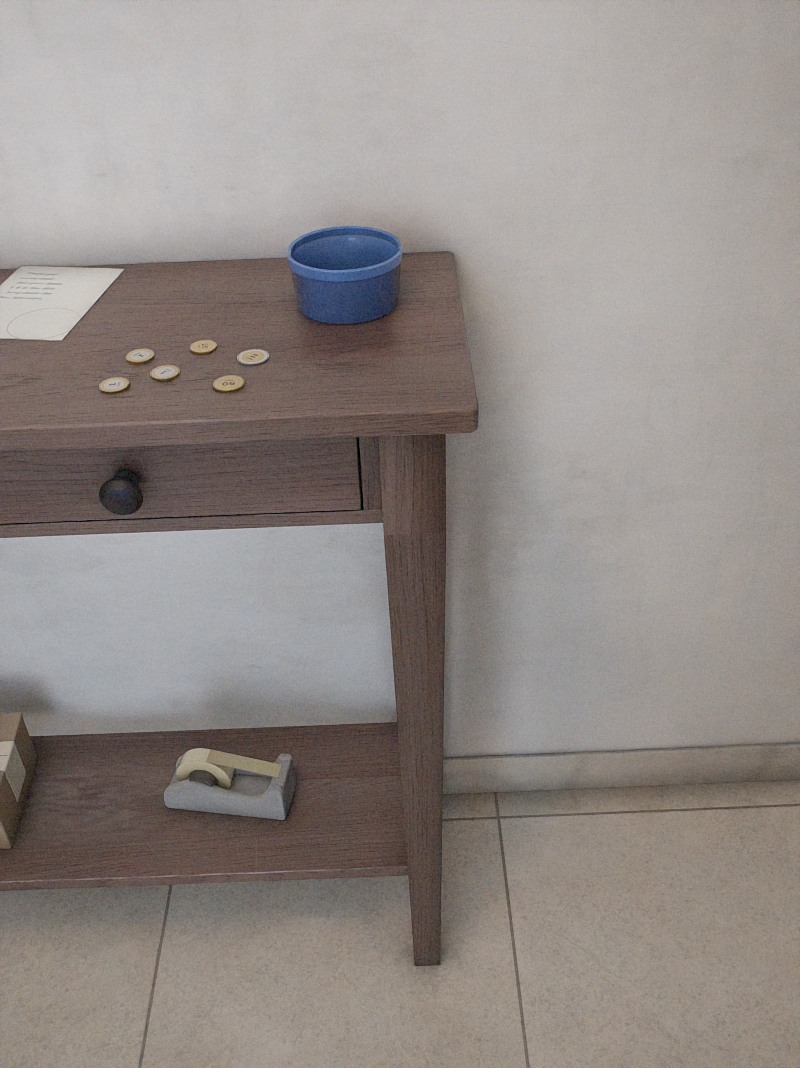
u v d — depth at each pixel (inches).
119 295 37.04
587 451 45.28
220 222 38.64
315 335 34.05
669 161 37.68
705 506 47.27
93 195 37.89
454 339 33.52
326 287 33.70
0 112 36.03
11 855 47.21
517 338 41.87
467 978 50.14
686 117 36.74
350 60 35.31
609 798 58.36
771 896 53.13
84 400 31.12
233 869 46.29
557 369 42.78
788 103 36.53
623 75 35.82
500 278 40.28
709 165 37.80
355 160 37.37
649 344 42.19
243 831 47.90
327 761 51.04
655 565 49.33
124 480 31.86
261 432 30.32
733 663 53.48
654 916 52.45
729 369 42.98
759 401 43.96
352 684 53.69
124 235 38.84
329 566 48.85
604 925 52.14
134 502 32.06
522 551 48.60
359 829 47.79
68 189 37.73
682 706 55.35
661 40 35.16
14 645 51.42
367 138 36.91
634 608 50.97
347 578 49.33
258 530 47.45
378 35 34.85
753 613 51.38
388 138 36.93
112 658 52.12
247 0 34.09
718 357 42.63
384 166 37.53
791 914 52.28
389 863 46.30
